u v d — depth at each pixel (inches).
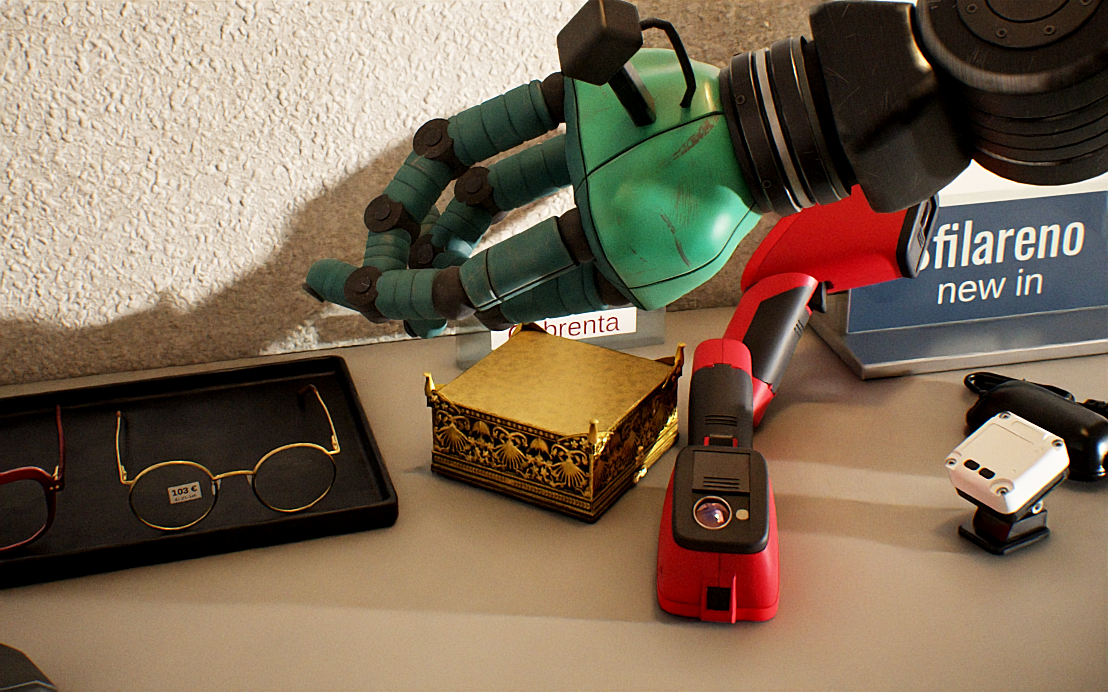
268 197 43.42
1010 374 43.38
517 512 37.23
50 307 43.20
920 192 22.12
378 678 31.77
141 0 40.82
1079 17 19.89
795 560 35.35
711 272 22.30
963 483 35.42
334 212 43.98
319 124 42.99
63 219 42.41
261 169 43.09
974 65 20.24
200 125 42.30
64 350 43.73
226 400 42.19
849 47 21.24
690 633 32.98
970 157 22.26
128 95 41.61
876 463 39.14
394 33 42.54
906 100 20.61
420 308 22.55
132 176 42.40
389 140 43.58
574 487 36.68
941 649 32.50
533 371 39.25
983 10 20.44
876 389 42.64
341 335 45.36
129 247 43.08
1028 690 31.36
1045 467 34.83
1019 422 35.77
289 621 33.53
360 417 40.30
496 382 38.74
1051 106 20.18
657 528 36.55
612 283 22.75
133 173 42.37
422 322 24.15
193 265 43.65
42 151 41.65
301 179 43.43
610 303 23.25
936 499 37.63
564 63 20.62
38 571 34.86
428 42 42.83
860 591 34.29
